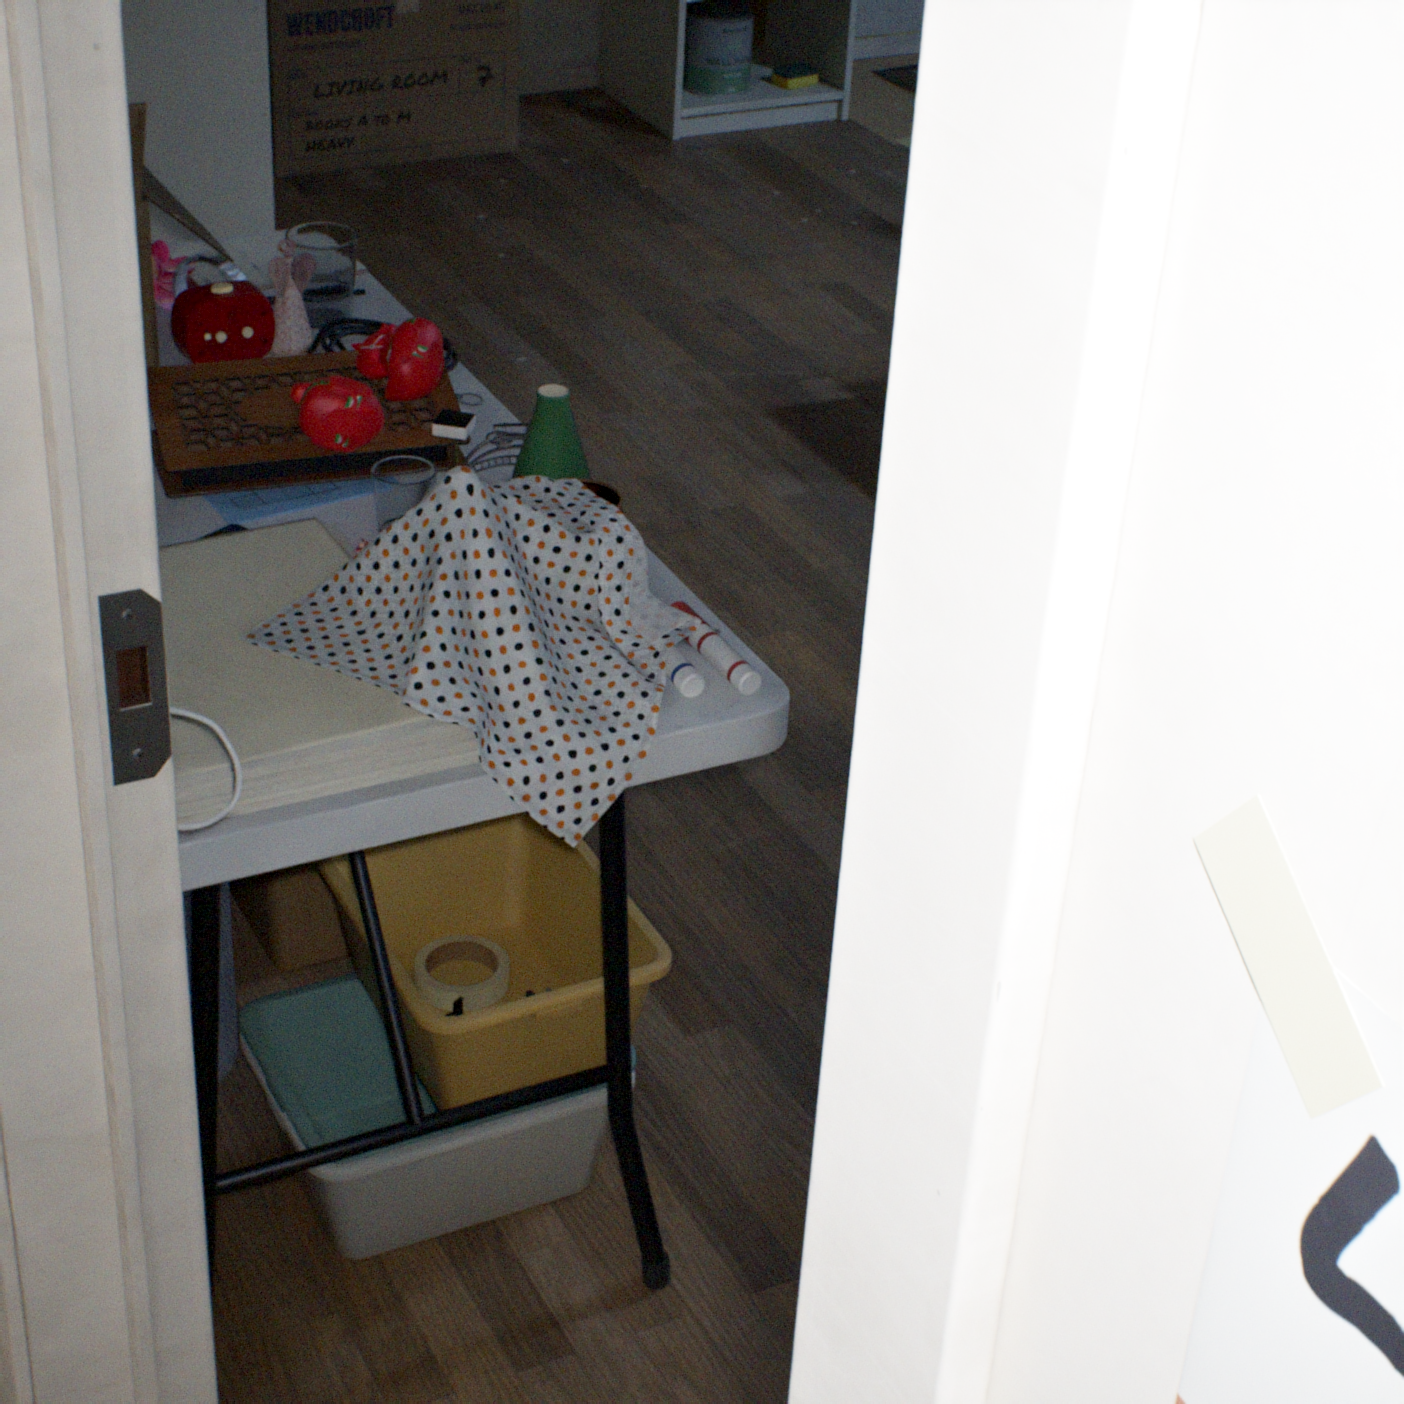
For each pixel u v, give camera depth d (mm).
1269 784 363
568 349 4622
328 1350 2474
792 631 3758
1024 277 372
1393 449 325
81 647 1500
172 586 2190
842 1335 506
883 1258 481
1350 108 320
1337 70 320
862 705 444
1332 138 324
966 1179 445
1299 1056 366
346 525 2384
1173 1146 405
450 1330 2505
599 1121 2619
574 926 2650
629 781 2081
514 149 5536
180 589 2187
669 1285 2574
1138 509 378
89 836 1575
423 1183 2548
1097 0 343
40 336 1406
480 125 5470
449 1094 2464
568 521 2210
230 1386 2427
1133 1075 411
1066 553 378
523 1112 2551
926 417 405
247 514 2386
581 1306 2542
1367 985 352
